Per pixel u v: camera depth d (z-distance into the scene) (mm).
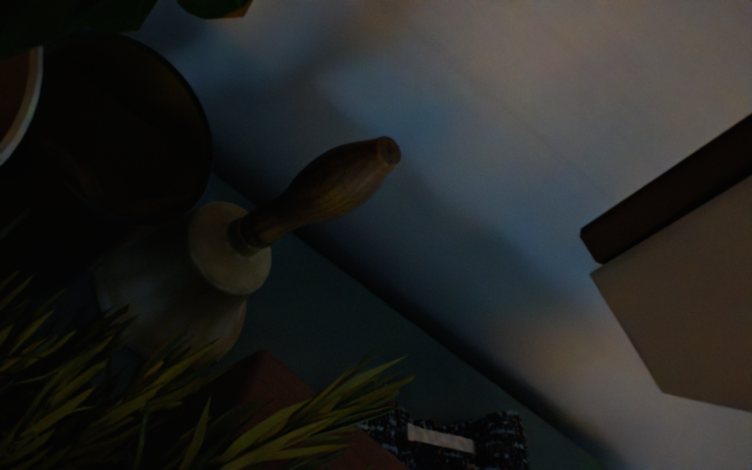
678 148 598
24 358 246
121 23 380
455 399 719
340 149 526
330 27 598
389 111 629
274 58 622
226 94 648
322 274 690
